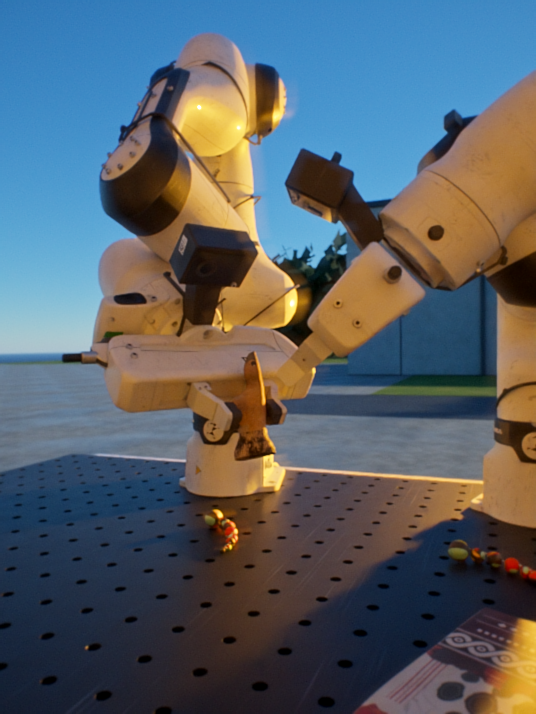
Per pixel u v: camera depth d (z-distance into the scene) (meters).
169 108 0.597
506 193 0.414
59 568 0.650
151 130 0.555
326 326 0.372
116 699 0.406
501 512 0.796
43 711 0.394
